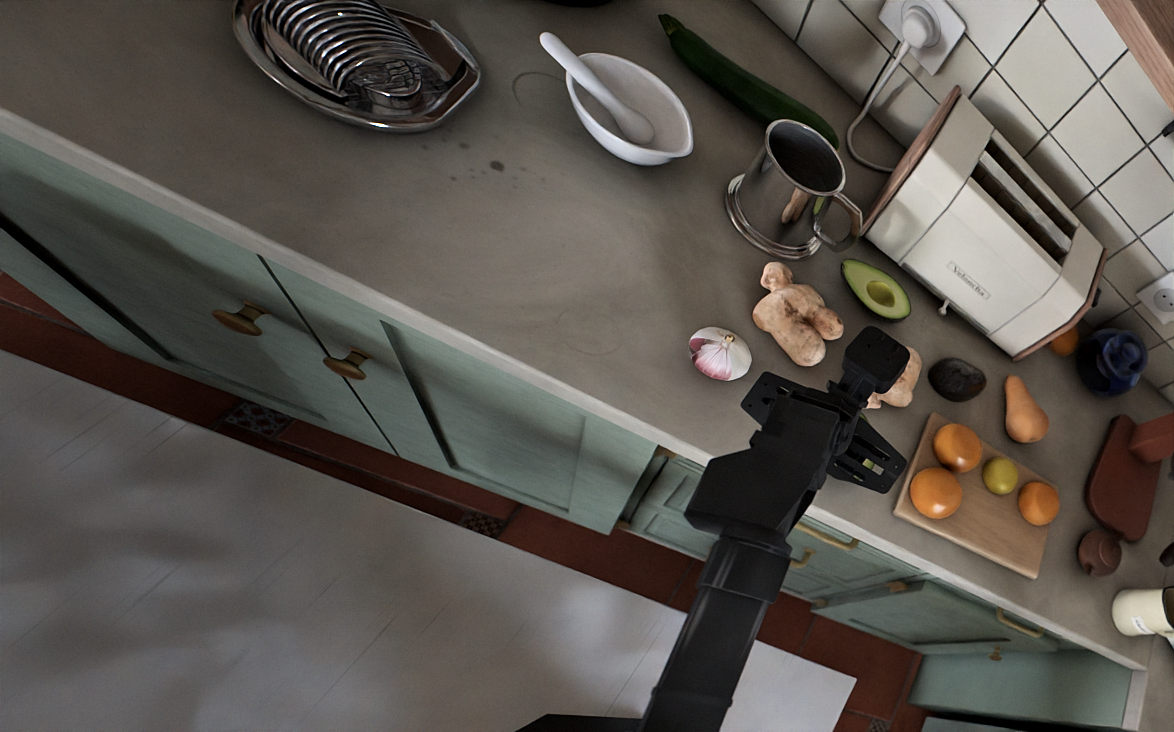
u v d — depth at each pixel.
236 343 0.699
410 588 0.562
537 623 0.620
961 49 0.722
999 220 0.719
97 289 0.648
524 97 0.551
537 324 0.530
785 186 0.611
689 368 0.610
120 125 0.394
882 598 1.103
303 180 0.446
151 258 0.553
